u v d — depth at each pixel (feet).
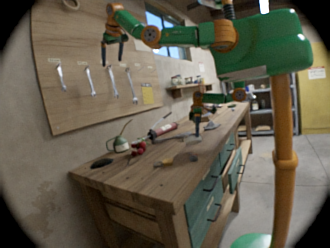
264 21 1.379
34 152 2.111
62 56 2.453
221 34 1.384
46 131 2.277
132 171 2.062
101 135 3.097
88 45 2.862
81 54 2.741
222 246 3.392
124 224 2.550
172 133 3.749
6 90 1.831
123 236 3.311
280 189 1.850
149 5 5.036
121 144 2.956
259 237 2.811
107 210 2.716
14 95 1.924
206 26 1.414
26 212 1.896
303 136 8.413
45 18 2.185
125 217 2.459
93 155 2.923
